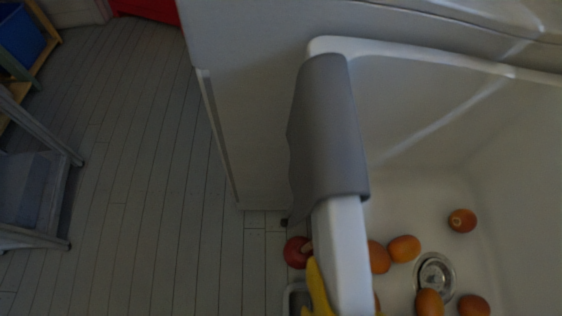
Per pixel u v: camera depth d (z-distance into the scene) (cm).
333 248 16.7
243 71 34.7
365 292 15.1
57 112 121.0
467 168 51.8
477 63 28.6
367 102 34.5
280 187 77.8
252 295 87.8
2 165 77.7
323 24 28.0
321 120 20.7
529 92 31.4
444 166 52.5
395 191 52.2
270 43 30.5
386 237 47.3
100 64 140.3
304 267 91.1
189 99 129.8
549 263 33.0
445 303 41.2
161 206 101.5
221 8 25.8
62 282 82.0
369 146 44.5
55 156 92.3
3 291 77.6
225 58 32.4
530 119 36.0
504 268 41.1
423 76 30.1
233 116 44.3
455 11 25.0
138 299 83.2
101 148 112.3
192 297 85.7
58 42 147.8
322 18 27.3
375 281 43.1
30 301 76.9
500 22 25.3
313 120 21.3
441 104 34.7
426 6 24.9
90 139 114.3
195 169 110.8
